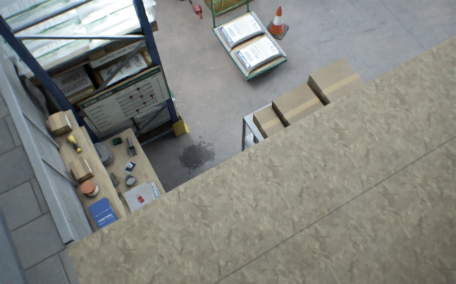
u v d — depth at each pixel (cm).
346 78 330.1
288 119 322.6
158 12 630.3
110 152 421.9
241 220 238.9
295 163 252.6
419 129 261.1
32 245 234.2
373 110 266.8
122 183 429.7
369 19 621.4
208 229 237.0
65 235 233.8
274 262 229.3
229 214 240.3
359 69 586.1
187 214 240.6
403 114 265.4
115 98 401.3
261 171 250.8
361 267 227.8
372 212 240.1
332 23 619.0
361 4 633.0
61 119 345.3
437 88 272.9
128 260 230.4
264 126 326.9
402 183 247.0
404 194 244.2
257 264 229.0
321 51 599.0
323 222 238.0
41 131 315.3
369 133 260.3
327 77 330.7
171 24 620.9
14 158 255.6
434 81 275.1
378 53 596.7
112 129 483.7
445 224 236.9
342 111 266.7
